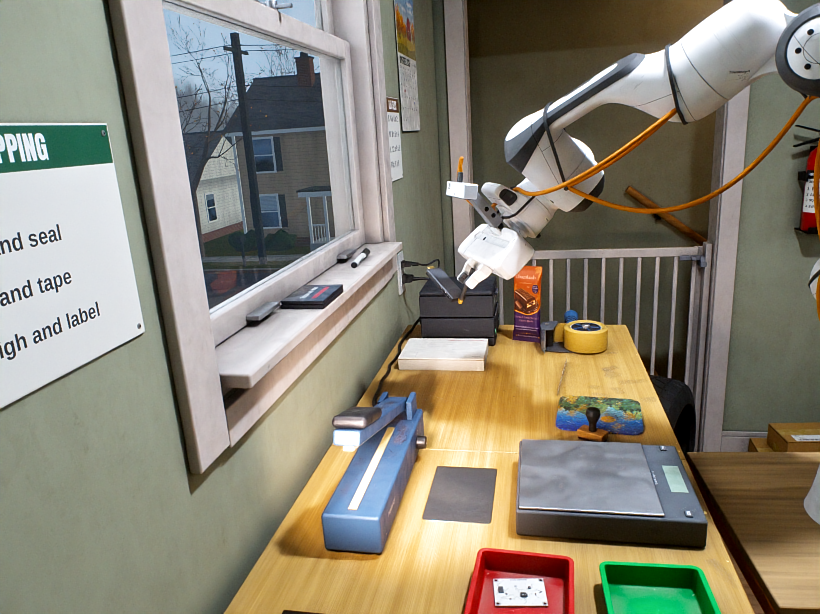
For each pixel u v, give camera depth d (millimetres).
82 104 537
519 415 1192
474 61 3406
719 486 993
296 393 1012
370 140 1505
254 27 964
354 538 812
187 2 774
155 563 635
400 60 1781
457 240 2602
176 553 673
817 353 2462
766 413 2567
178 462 678
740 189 2336
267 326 926
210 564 742
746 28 787
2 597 452
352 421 800
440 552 818
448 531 860
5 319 453
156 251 628
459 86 2430
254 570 806
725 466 1048
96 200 549
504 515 888
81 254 530
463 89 2430
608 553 795
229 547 789
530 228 1100
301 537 868
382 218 1584
